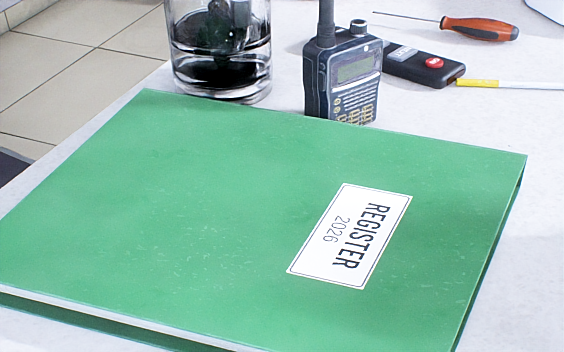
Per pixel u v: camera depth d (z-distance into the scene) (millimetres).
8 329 601
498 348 584
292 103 839
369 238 626
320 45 732
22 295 622
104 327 599
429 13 995
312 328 559
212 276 598
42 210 656
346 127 737
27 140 2029
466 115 819
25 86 2230
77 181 684
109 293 586
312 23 976
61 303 612
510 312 611
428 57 879
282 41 942
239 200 662
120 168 696
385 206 653
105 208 657
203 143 722
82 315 608
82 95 2192
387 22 977
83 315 608
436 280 591
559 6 954
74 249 622
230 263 608
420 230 632
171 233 634
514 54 915
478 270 598
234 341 552
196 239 628
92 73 2282
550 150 772
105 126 744
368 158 702
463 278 593
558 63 899
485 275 642
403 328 558
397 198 661
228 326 561
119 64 2320
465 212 647
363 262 606
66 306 612
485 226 634
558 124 806
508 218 695
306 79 762
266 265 606
